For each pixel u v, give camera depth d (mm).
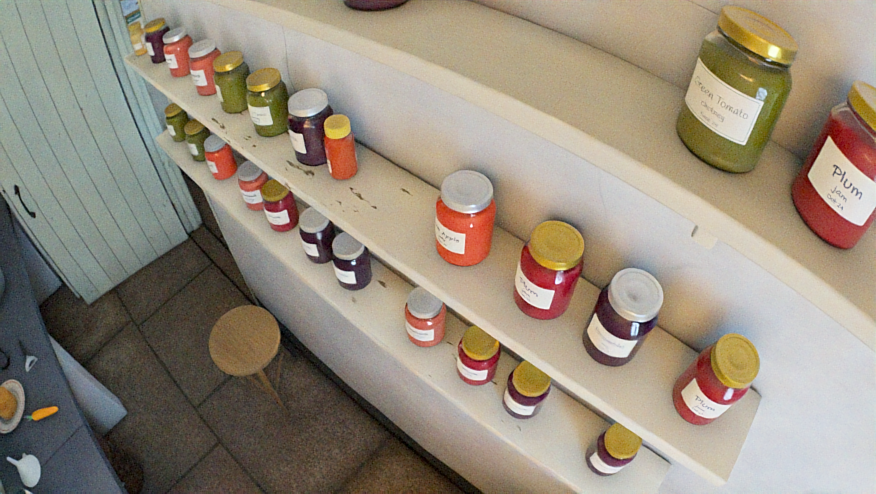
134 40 1000
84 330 2307
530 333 565
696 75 280
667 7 334
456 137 617
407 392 1500
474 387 838
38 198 1804
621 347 496
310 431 2069
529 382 735
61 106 1661
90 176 2000
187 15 932
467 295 597
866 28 216
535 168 562
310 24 438
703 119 285
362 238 660
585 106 340
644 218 498
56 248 2038
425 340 860
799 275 255
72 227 2062
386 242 647
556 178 551
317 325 1749
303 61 748
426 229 662
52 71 1522
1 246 1599
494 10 444
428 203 691
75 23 1477
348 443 2043
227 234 1916
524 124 349
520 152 562
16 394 1168
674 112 343
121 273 2486
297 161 747
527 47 394
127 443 1928
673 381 523
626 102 347
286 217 1018
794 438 497
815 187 253
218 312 2441
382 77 642
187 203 2644
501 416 805
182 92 899
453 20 425
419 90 611
